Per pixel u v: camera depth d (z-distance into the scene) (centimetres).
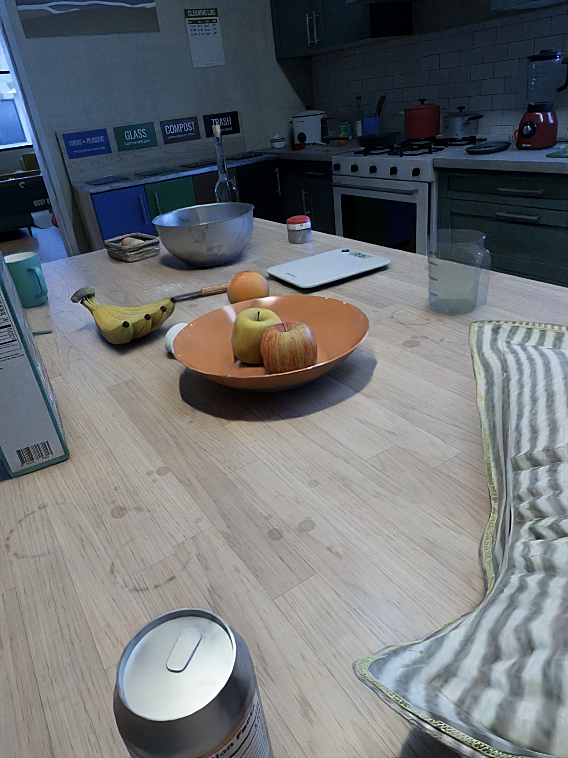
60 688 36.6
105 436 64.5
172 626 26.2
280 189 362.2
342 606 39.8
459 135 279.2
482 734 22.9
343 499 50.1
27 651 39.4
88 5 304.8
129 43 323.2
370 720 32.5
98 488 55.7
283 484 53.0
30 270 108.4
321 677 35.2
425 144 275.6
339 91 376.8
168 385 74.6
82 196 316.4
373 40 318.6
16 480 58.5
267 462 56.4
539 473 37.1
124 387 75.5
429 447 55.7
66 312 107.8
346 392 67.5
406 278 103.5
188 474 56.1
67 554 47.7
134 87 333.1
